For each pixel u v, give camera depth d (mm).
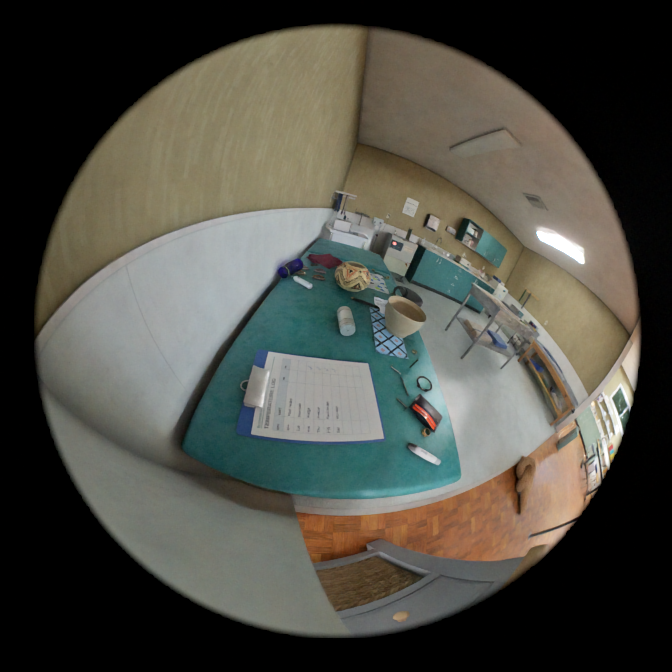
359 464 279
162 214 123
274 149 301
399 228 3364
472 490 674
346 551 397
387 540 456
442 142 1133
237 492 274
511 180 915
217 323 377
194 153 106
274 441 277
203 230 225
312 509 579
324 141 626
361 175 2677
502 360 2299
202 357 330
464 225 2878
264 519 138
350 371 451
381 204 3062
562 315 1615
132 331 124
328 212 1926
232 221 303
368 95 643
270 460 247
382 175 2625
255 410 307
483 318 3748
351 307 705
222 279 351
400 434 345
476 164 1181
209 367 366
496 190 1476
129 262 95
